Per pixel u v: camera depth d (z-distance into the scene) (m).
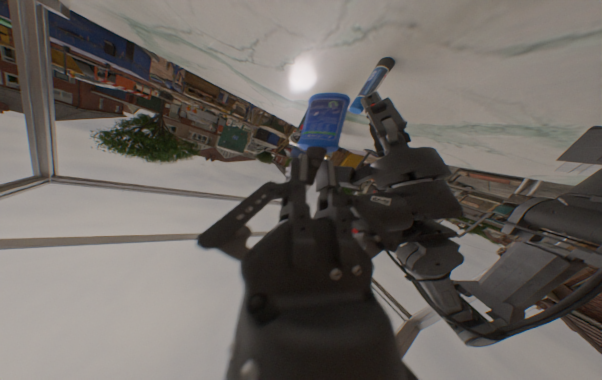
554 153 0.281
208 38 0.319
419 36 0.165
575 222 0.172
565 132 0.223
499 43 0.145
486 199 2.540
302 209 0.083
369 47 0.201
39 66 0.438
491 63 0.166
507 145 0.311
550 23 0.120
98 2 0.335
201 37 0.325
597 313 3.821
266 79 0.416
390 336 0.051
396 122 0.137
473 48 0.158
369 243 0.102
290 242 0.074
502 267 0.230
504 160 0.381
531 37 0.133
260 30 0.242
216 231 0.066
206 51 0.380
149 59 0.934
